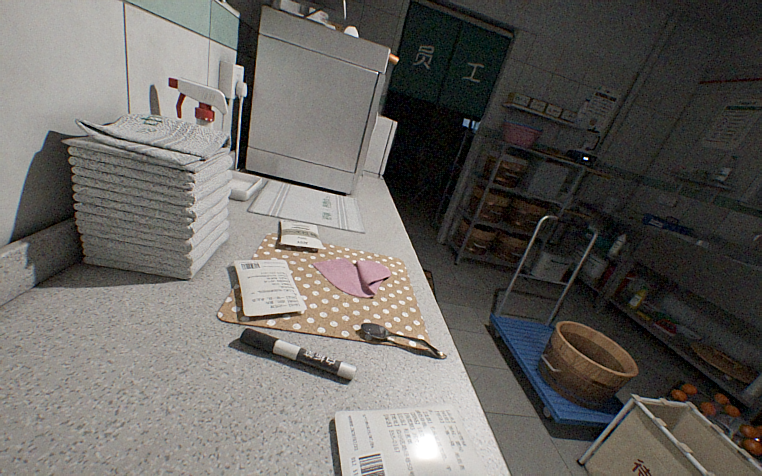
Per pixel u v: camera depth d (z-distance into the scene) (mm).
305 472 275
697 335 2448
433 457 304
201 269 497
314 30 873
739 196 2510
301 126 975
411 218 4007
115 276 431
